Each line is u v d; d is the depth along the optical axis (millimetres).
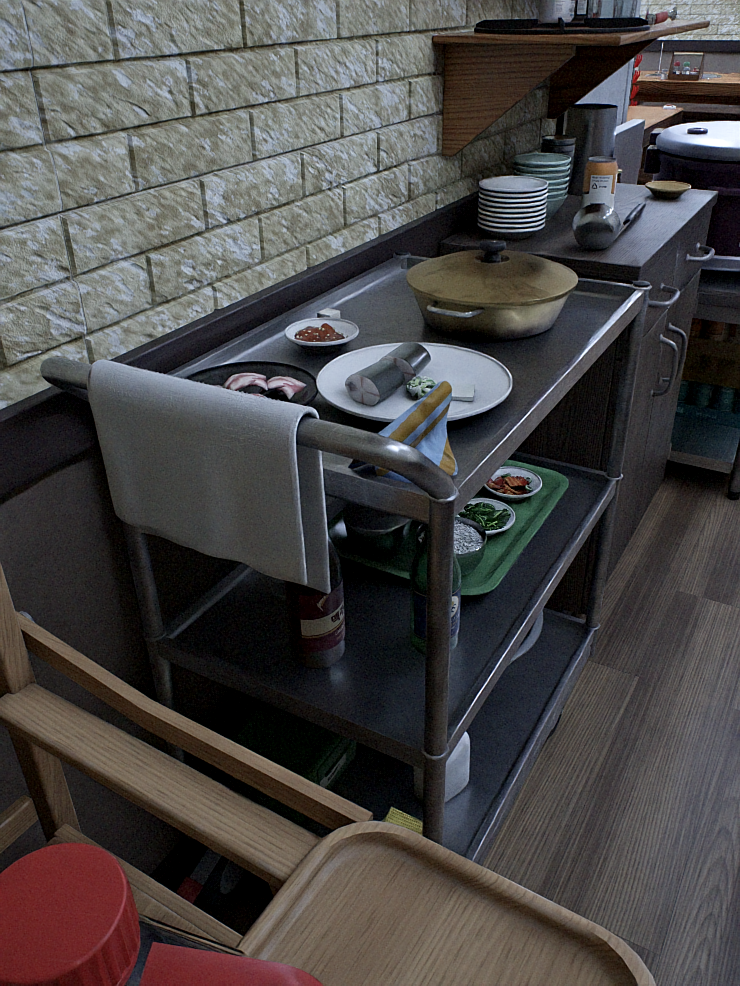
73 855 223
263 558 778
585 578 1821
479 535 1260
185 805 649
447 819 1271
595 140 1887
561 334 1177
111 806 1197
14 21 786
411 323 1227
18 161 826
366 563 1242
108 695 720
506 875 1410
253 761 651
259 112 1119
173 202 1019
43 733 716
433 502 760
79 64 867
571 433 1675
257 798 1269
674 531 2290
